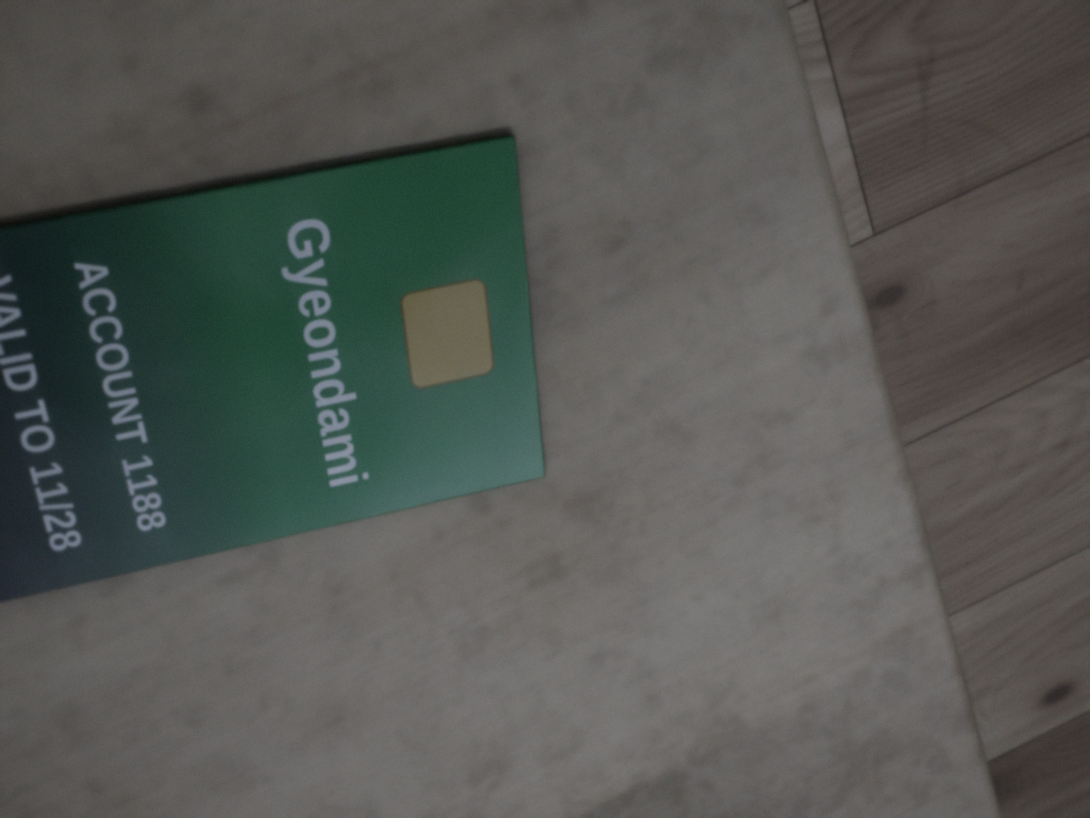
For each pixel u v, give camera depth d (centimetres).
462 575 25.1
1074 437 131.8
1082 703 147.3
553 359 23.8
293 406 22.7
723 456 25.6
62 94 19.9
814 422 25.8
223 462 22.8
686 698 27.7
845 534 27.1
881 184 115.0
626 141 22.5
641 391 24.5
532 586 25.6
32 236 20.5
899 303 120.3
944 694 29.6
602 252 23.2
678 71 22.3
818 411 25.7
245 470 23.0
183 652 24.2
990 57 112.8
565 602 26.0
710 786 28.9
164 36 20.0
